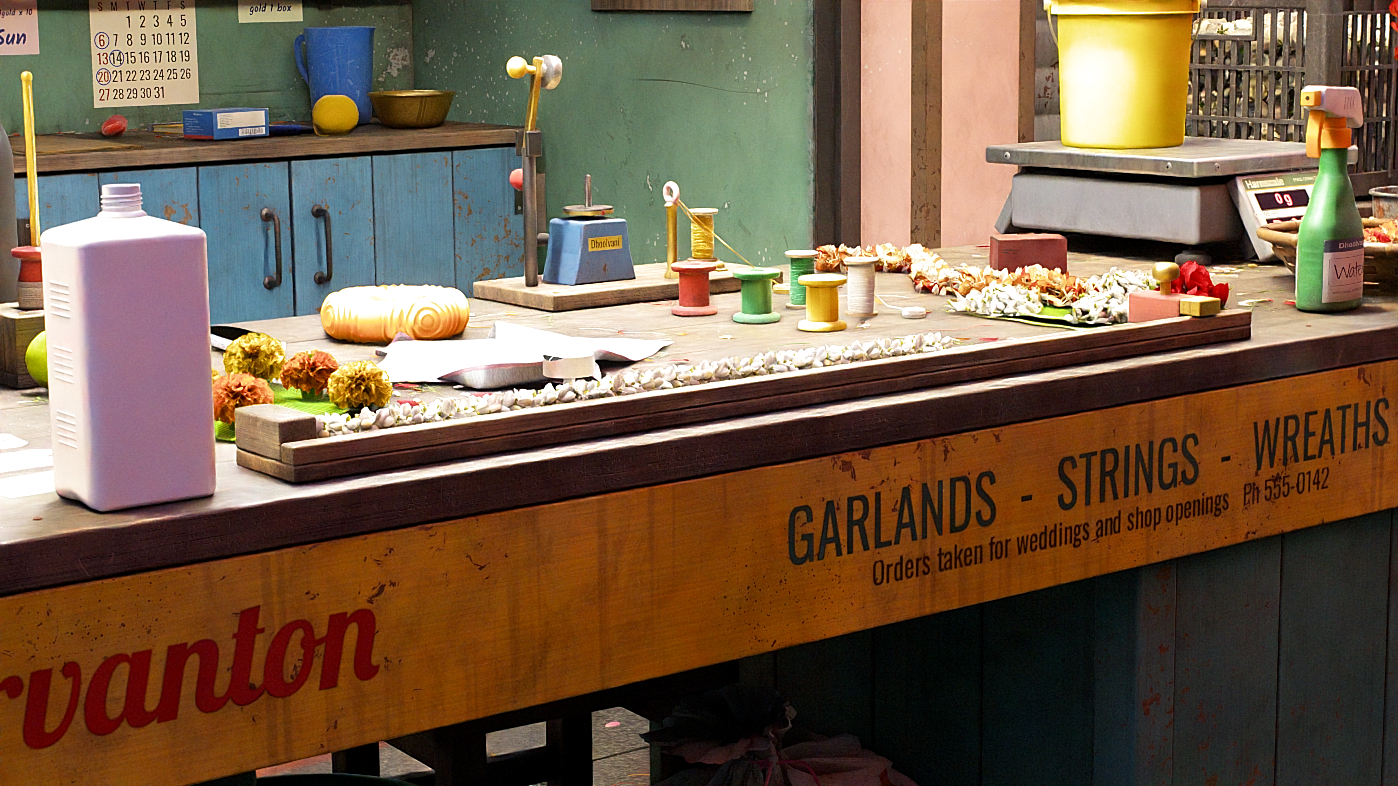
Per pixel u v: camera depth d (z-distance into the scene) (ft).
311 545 5.425
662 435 6.052
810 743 7.296
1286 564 7.710
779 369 6.543
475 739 7.516
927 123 11.694
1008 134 12.054
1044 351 6.954
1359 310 8.087
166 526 5.194
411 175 13.495
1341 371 7.637
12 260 7.109
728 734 7.044
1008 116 12.038
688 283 8.128
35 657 5.049
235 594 5.320
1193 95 11.391
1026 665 7.754
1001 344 6.871
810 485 6.319
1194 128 11.409
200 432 5.334
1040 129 12.959
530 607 5.815
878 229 12.049
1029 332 7.684
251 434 5.636
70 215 12.294
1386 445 7.830
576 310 8.319
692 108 13.097
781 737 7.001
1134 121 9.688
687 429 6.128
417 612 5.618
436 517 5.615
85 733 5.141
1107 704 7.417
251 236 12.937
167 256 5.234
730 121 12.857
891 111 11.881
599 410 6.004
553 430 5.926
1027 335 7.622
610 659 5.984
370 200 13.355
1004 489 6.767
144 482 5.269
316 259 13.194
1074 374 6.895
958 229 11.924
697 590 6.128
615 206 13.740
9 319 6.796
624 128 13.593
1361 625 7.994
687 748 6.735
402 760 11.025
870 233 12.098
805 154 12.416
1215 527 7.352
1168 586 7.343
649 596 6.035
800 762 7.026
